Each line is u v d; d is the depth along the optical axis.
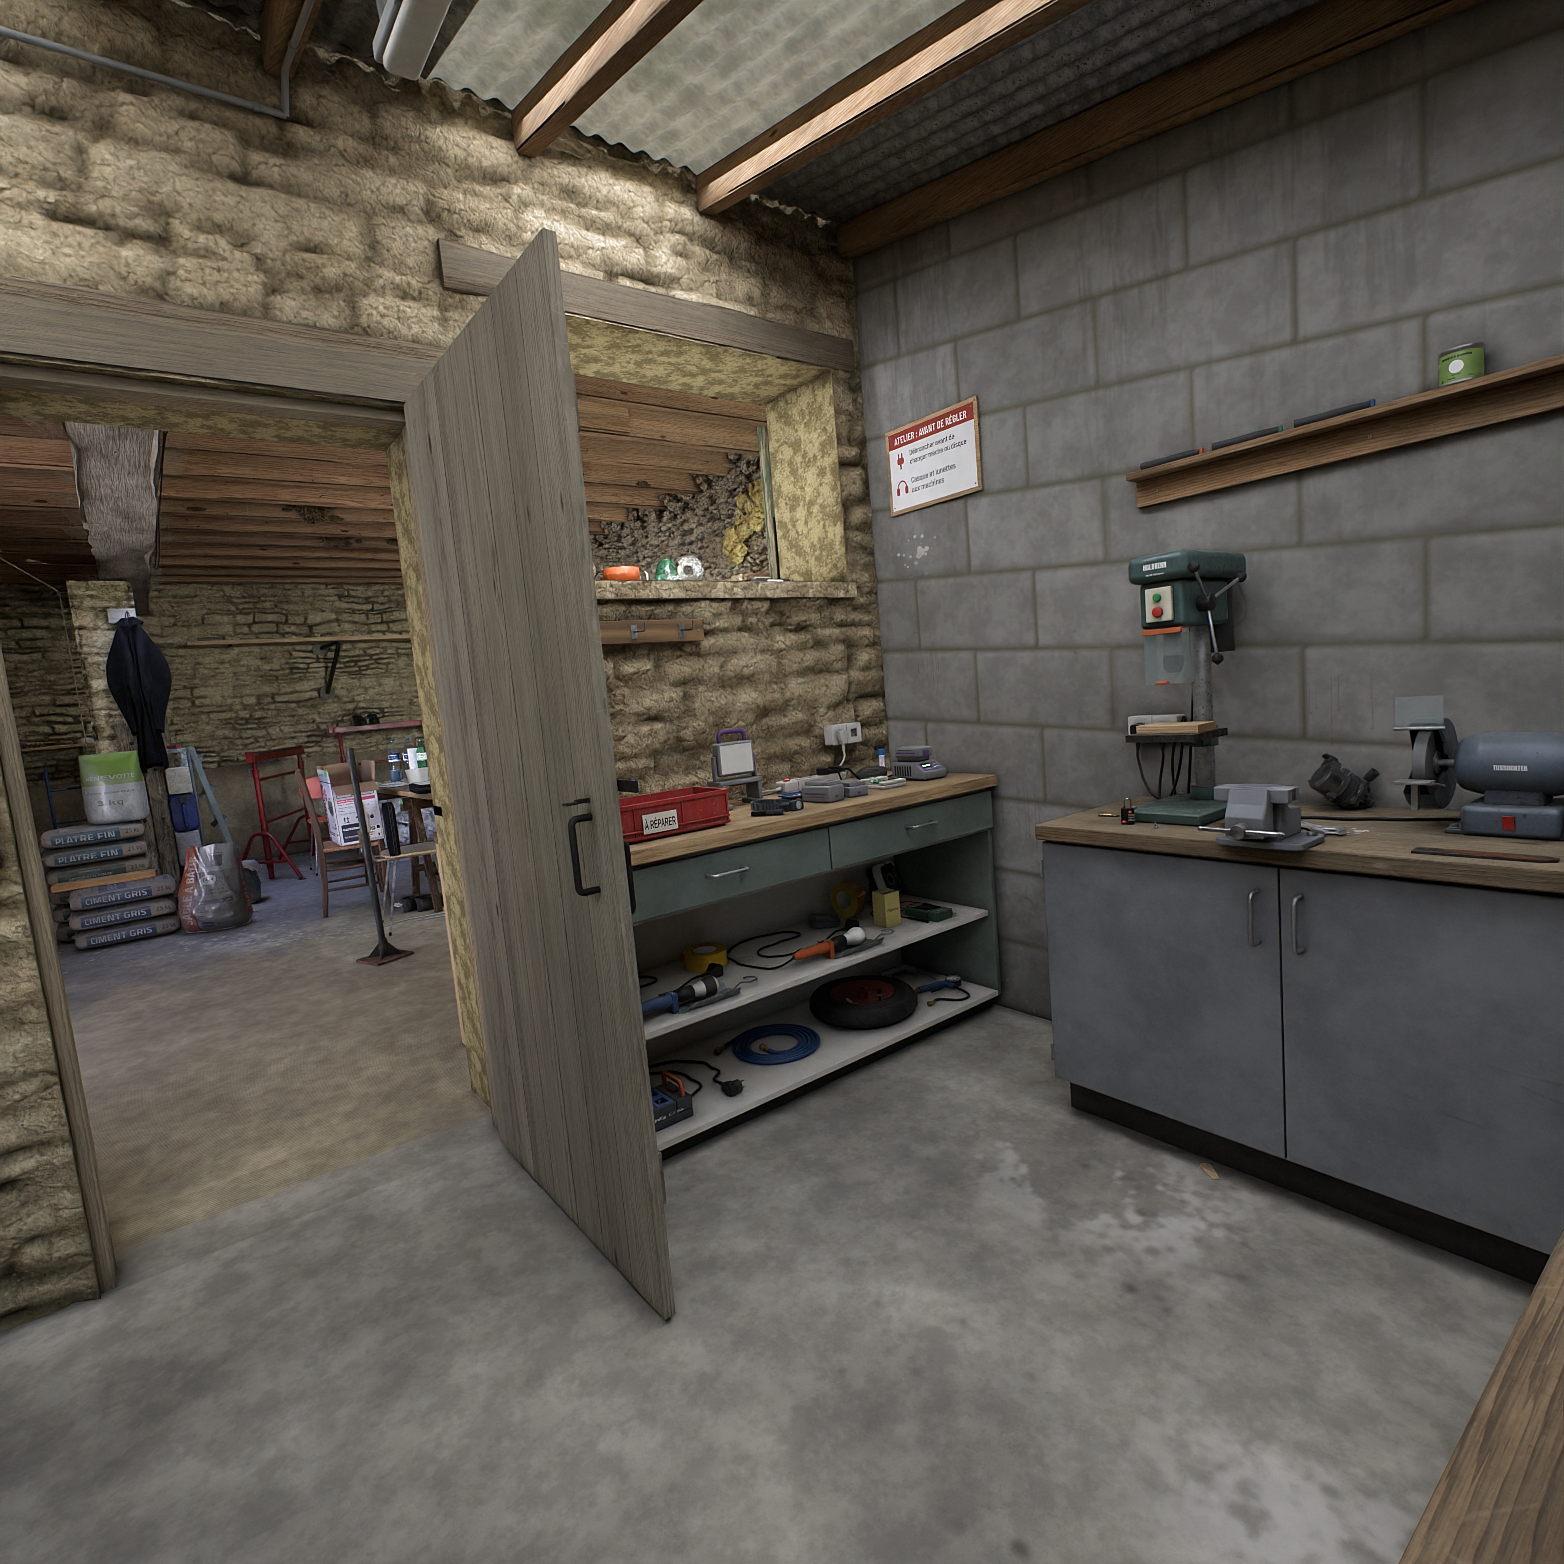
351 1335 1.676
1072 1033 2.177
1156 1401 1.366
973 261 2.685
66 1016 1.842
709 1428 1.390
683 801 2.194
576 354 2.714
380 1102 2.698
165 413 2.077
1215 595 2.001
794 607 3.010
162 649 7.682
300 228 2.032
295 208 2.027
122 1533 1.299
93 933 5.093
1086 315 2.413
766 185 2.502
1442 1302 1.513
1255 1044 1.808
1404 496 1.885
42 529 5.705
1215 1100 1.896
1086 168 2.358
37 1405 1.569
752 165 2.457
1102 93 2.212
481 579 1.865
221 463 4.706
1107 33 1.964
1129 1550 1.143
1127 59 2.071
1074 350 2.456
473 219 2.279
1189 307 2.190
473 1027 2.611
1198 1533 1.156
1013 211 2.550
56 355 1.755
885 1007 2.725
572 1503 1.280
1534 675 1.752
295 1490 1.345
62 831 5.331
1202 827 1.707
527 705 1.751
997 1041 2.738
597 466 5.568
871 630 3.237
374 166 2.135
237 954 4.696
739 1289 1.707
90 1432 1.496
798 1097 2.485
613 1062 1.648
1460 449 1.797
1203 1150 2.008
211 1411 1.519
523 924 1.955
